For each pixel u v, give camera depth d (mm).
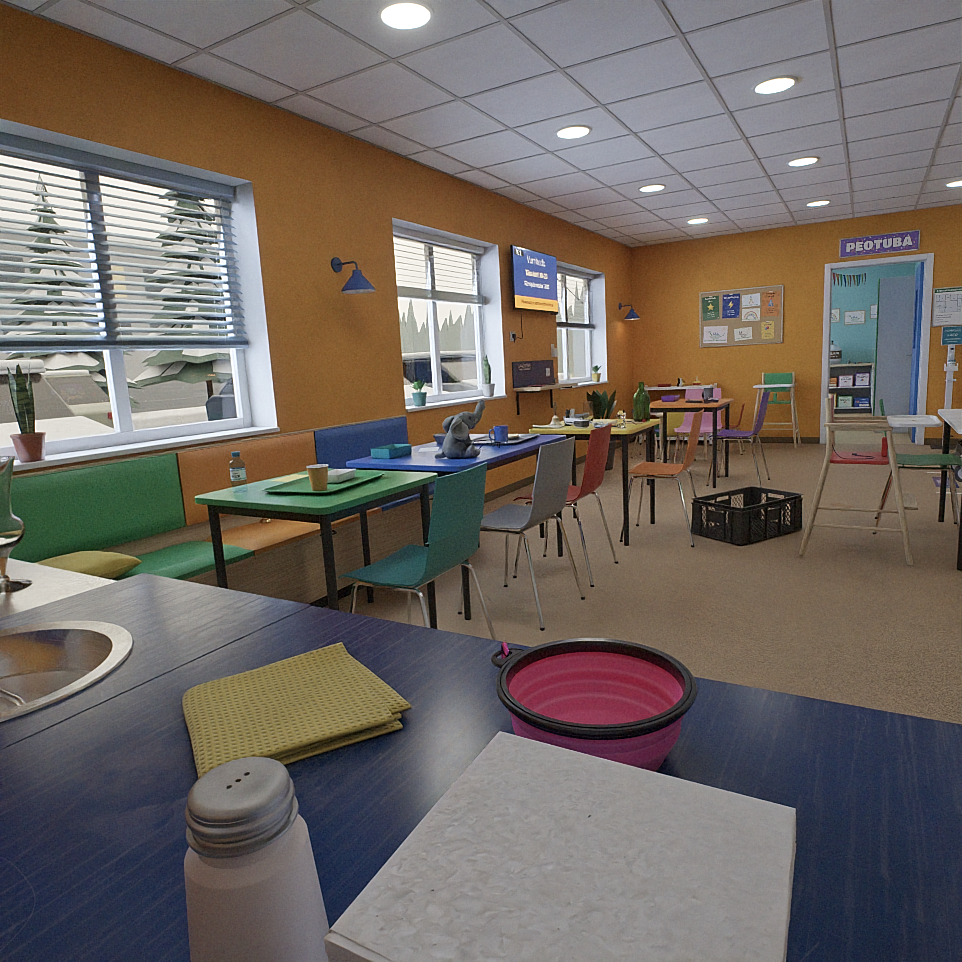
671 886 213
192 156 3144
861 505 4877
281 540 3065
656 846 231
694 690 410
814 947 283
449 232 5082
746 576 3486
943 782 385
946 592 3096
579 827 241
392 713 488
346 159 4061
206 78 3166
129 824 389
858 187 6086
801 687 2310
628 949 191
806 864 330
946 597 3036
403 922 203
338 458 4008
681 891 211
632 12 2780
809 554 3793
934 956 275
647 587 3407
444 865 225
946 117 4249
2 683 683
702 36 3023
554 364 6856
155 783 428
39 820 396
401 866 225
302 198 3764
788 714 469
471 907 208
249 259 3559
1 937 310
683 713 389
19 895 337
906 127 4433
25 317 2692
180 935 308
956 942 280
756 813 245
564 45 3048
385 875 222
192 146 3141
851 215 7392
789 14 2852
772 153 4904
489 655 594
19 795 422
